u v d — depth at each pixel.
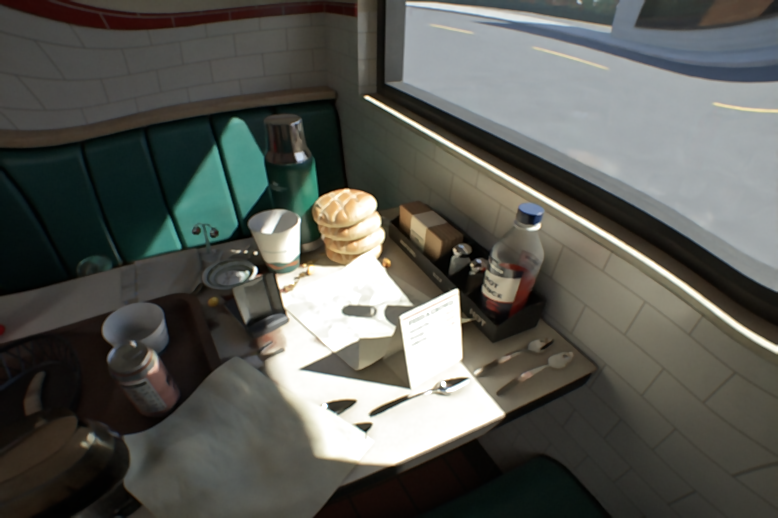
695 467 0.513
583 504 0.700
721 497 0.500
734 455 0.464
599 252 0.580
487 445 1.092
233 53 1.127
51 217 1.039
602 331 0.619
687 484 0.532
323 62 1.263
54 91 0.974
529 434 0.889
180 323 0.688
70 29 0.926
